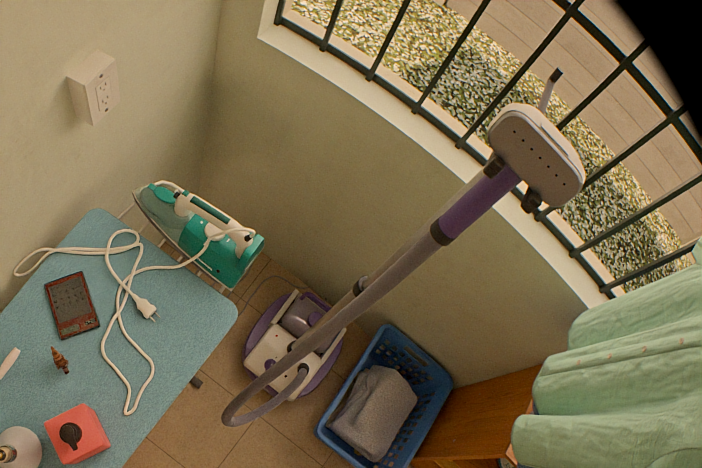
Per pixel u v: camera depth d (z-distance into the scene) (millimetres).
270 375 1118
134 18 756
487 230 993
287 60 990
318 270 1765
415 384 1821
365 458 1832
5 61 601
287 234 1702
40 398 1008
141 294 1037
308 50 976
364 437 1670
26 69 651
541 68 2245
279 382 1716
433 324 1498
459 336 1435
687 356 449
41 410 1005
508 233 944
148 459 1840
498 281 1098
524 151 383
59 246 1053
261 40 981
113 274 1030
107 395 1009
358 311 802
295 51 974
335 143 1139
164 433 1853
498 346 1309
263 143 1343
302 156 1277
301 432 1852
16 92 673
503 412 1257
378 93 960
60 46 670
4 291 1106
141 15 764
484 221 978
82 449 868
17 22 557
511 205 923
